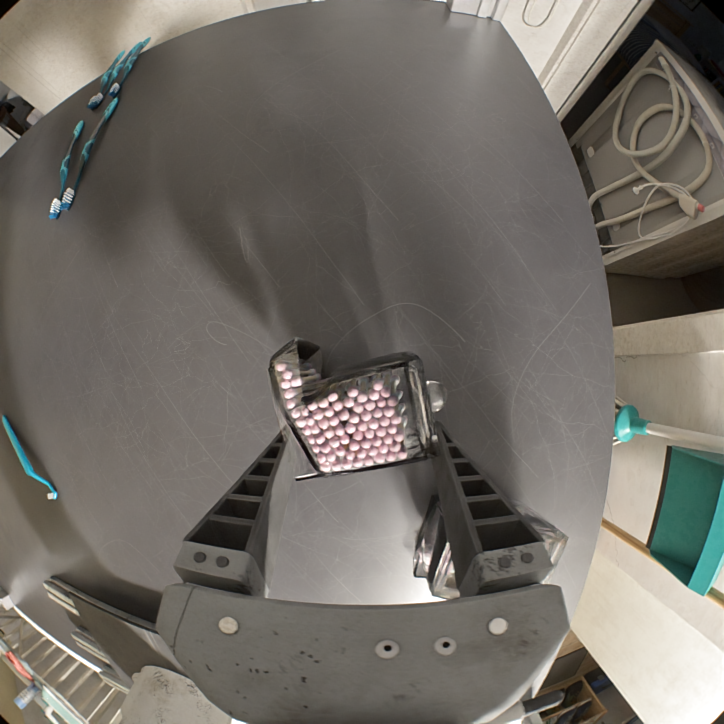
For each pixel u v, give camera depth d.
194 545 0.094
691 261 0.747
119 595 0.247
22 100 0.854
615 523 0.597
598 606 0.685
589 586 0.778
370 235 0.242
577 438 0.239
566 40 0.423
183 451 0.245
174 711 0.152
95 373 0.247
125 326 0.246
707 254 0.631
